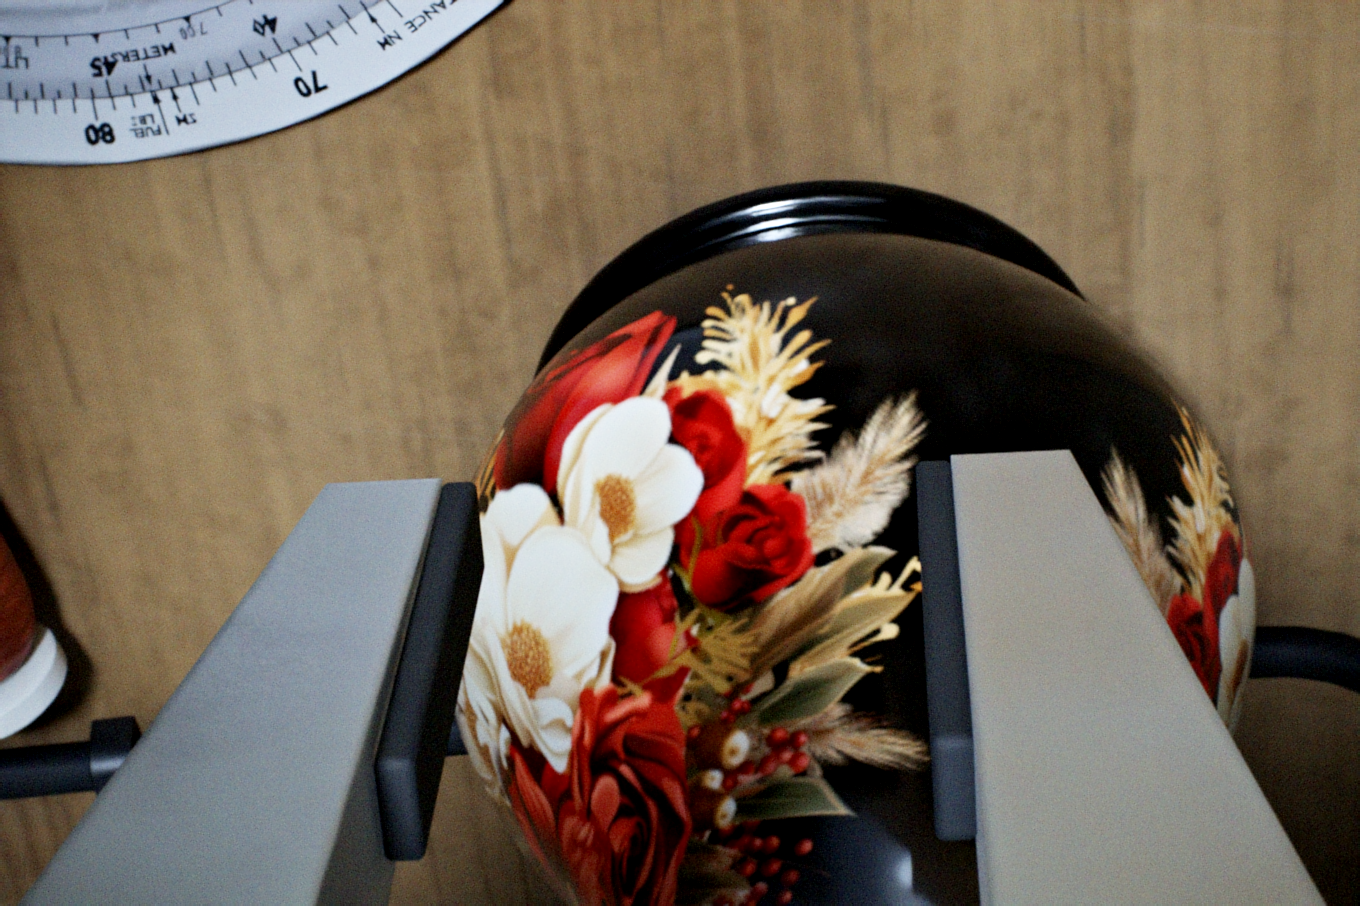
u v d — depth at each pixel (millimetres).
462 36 392
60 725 458
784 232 394
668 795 348
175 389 422
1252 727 470
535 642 369
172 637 449
